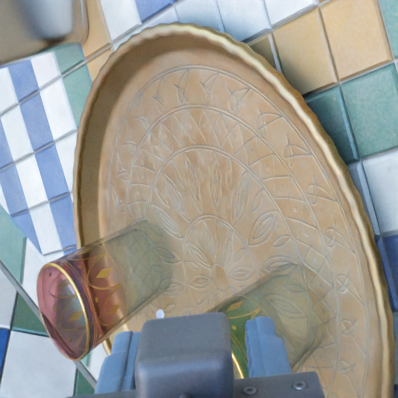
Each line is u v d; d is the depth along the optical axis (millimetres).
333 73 409
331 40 404
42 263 676
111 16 525
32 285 698
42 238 665
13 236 700
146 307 578
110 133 554
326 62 410
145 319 583
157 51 490
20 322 759
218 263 508
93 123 549
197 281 528
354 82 401
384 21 382
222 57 457
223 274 507
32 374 721
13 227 696
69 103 589
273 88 436
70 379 728
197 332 205
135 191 551
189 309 542
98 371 657
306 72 421
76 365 680
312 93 424
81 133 551
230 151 474
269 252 472
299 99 405
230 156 475
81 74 566
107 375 255
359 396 450
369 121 400
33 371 724
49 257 665
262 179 461
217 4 457
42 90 609
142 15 503
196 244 519
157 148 522
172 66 491
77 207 580
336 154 399
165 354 194
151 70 506
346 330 444
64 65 578
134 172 546
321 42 409
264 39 435
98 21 536
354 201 395
